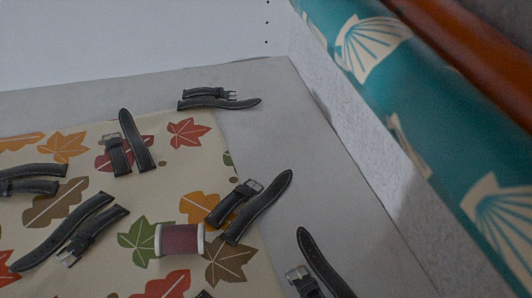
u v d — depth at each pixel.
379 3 0.284
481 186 0.182
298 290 0.396
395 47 0.244
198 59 0.667
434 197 0.388
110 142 0.529
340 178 0.509
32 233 0.445
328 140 0.557
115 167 0.506
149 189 0.490
